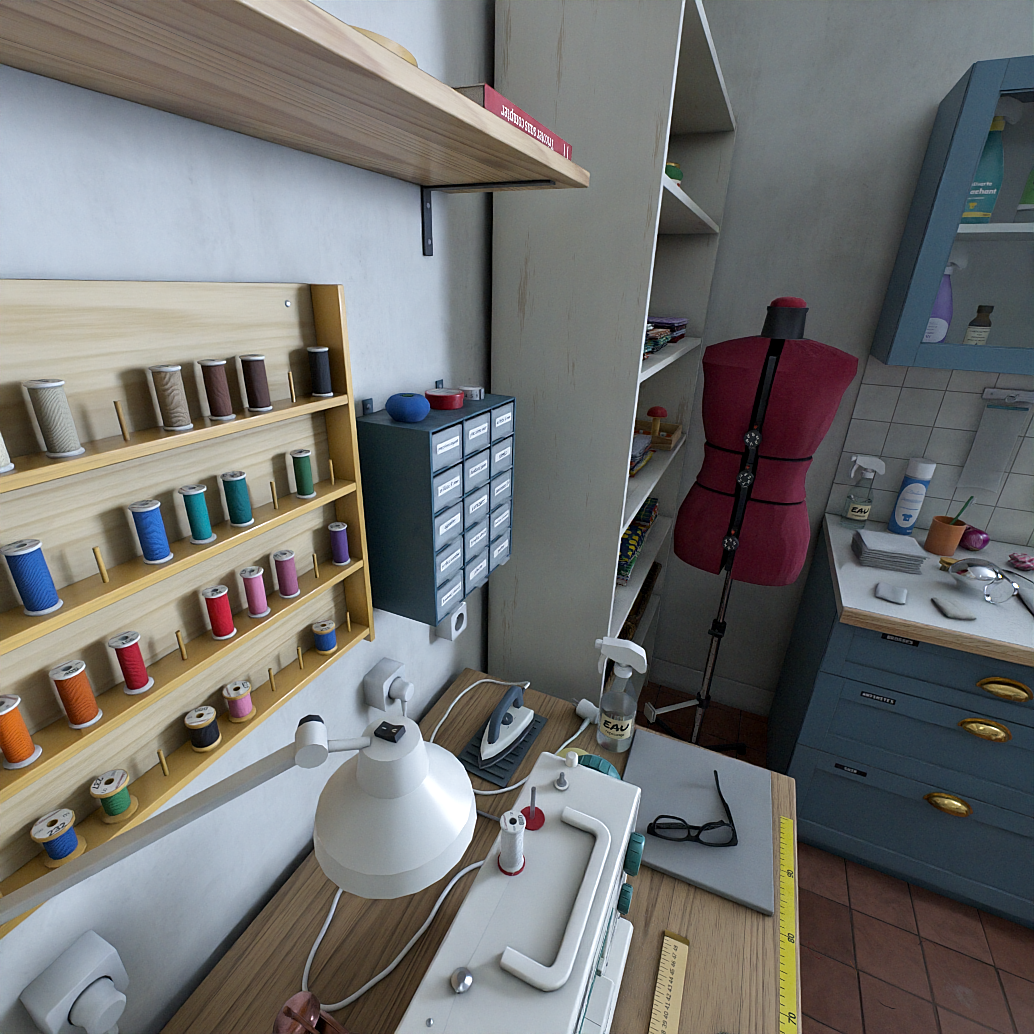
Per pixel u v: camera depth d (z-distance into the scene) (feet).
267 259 1.965
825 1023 4.178
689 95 4.130
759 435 4.380
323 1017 1.841
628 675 3.235
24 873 1.555
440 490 2.540
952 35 4.359
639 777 3.194
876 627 4.130
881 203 4.900
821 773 4.947
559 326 3.284
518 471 3.762
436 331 3.037
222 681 2.111
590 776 2.081
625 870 1.978
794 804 3.105
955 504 5.445
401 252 2.635
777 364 4.410
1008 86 3.655
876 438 5.534
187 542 1.809
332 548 2.456
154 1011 2.149
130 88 1.372
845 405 5.569
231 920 2.446
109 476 1.592
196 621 1.954
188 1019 2.137
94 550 1.519
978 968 4.544
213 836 2.254
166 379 1.586
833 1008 4.263
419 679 3.640
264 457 2.090
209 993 2.216
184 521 1.836
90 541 1.579
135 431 1.629
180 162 1.630
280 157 1.934
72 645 1.588
